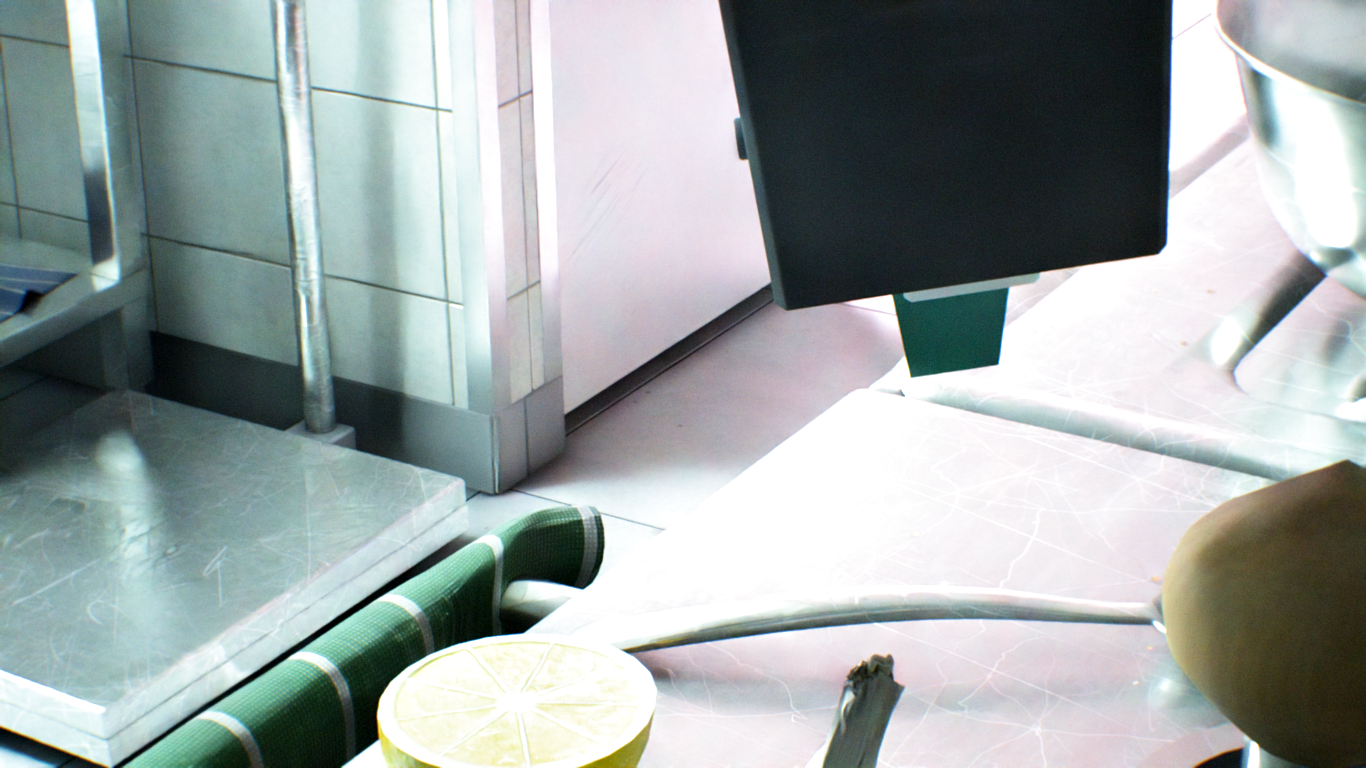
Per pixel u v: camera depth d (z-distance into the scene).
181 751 0.601
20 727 2.279
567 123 2.776
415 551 2.554
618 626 0.617
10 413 2.962
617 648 0.608
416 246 2.688
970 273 0.371
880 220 0.358
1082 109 0.342
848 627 0.626
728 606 0.613
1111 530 0.667
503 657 0.554
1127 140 0.348
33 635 2.329
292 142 2.625
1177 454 0.713
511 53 2.613
